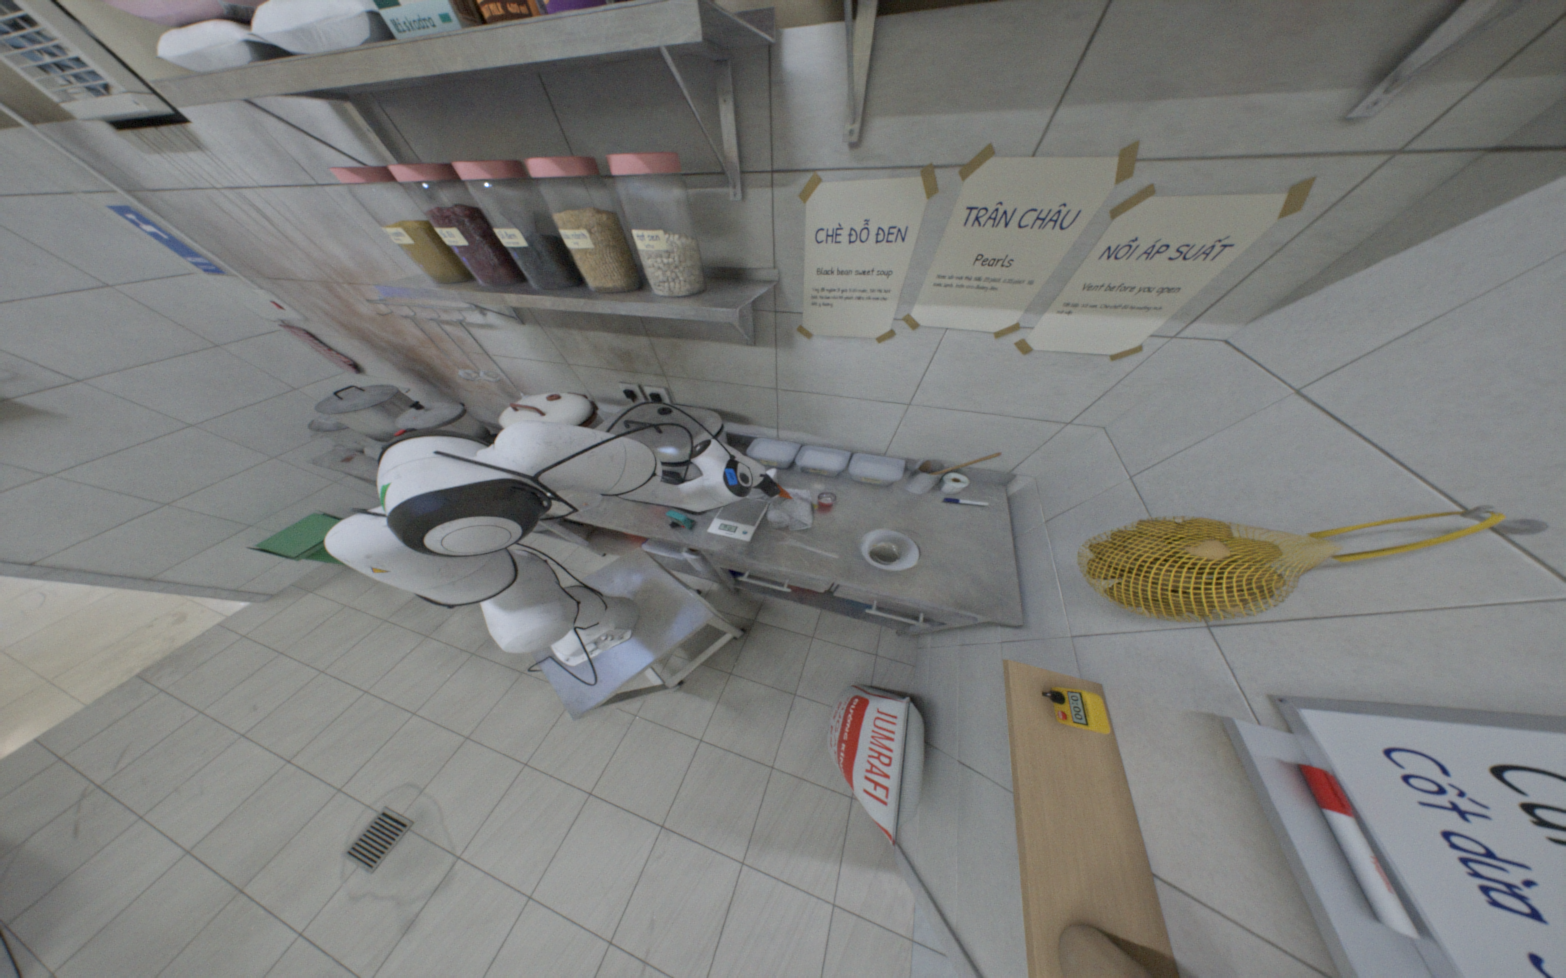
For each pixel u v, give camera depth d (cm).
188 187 87.2
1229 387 52.7
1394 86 32.5
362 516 31.0
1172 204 44.2
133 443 122.7
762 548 88.3
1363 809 28.4
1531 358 28.7
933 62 39.6
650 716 126.2
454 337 114.5
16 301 99.7
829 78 42.7
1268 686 37.2
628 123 52.0
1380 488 34.3
